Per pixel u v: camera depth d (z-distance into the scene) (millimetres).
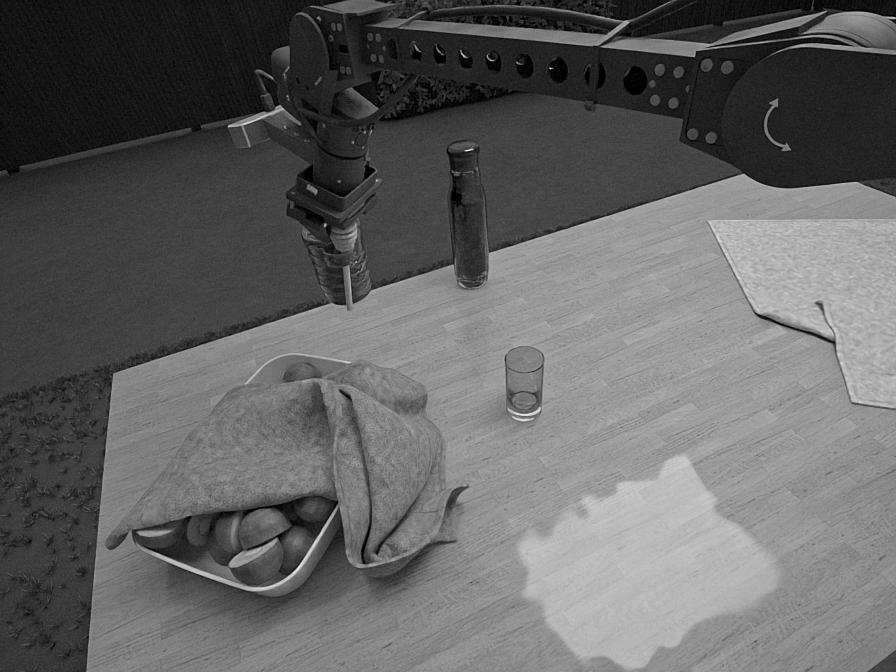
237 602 575
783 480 633
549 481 662
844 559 553
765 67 223
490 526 621
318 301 2555
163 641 548
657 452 681
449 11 399
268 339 935
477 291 993
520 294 974
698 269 988
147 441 771
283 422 632
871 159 214
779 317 843
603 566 573
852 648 487
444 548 605
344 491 563
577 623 530
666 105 288
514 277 1018
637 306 917
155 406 827
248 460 611
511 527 618
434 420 756
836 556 556
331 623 550
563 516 623
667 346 833
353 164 552
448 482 674
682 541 586
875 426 680
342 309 985
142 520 549
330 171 554
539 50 324
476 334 896
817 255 984
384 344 896
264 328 961
